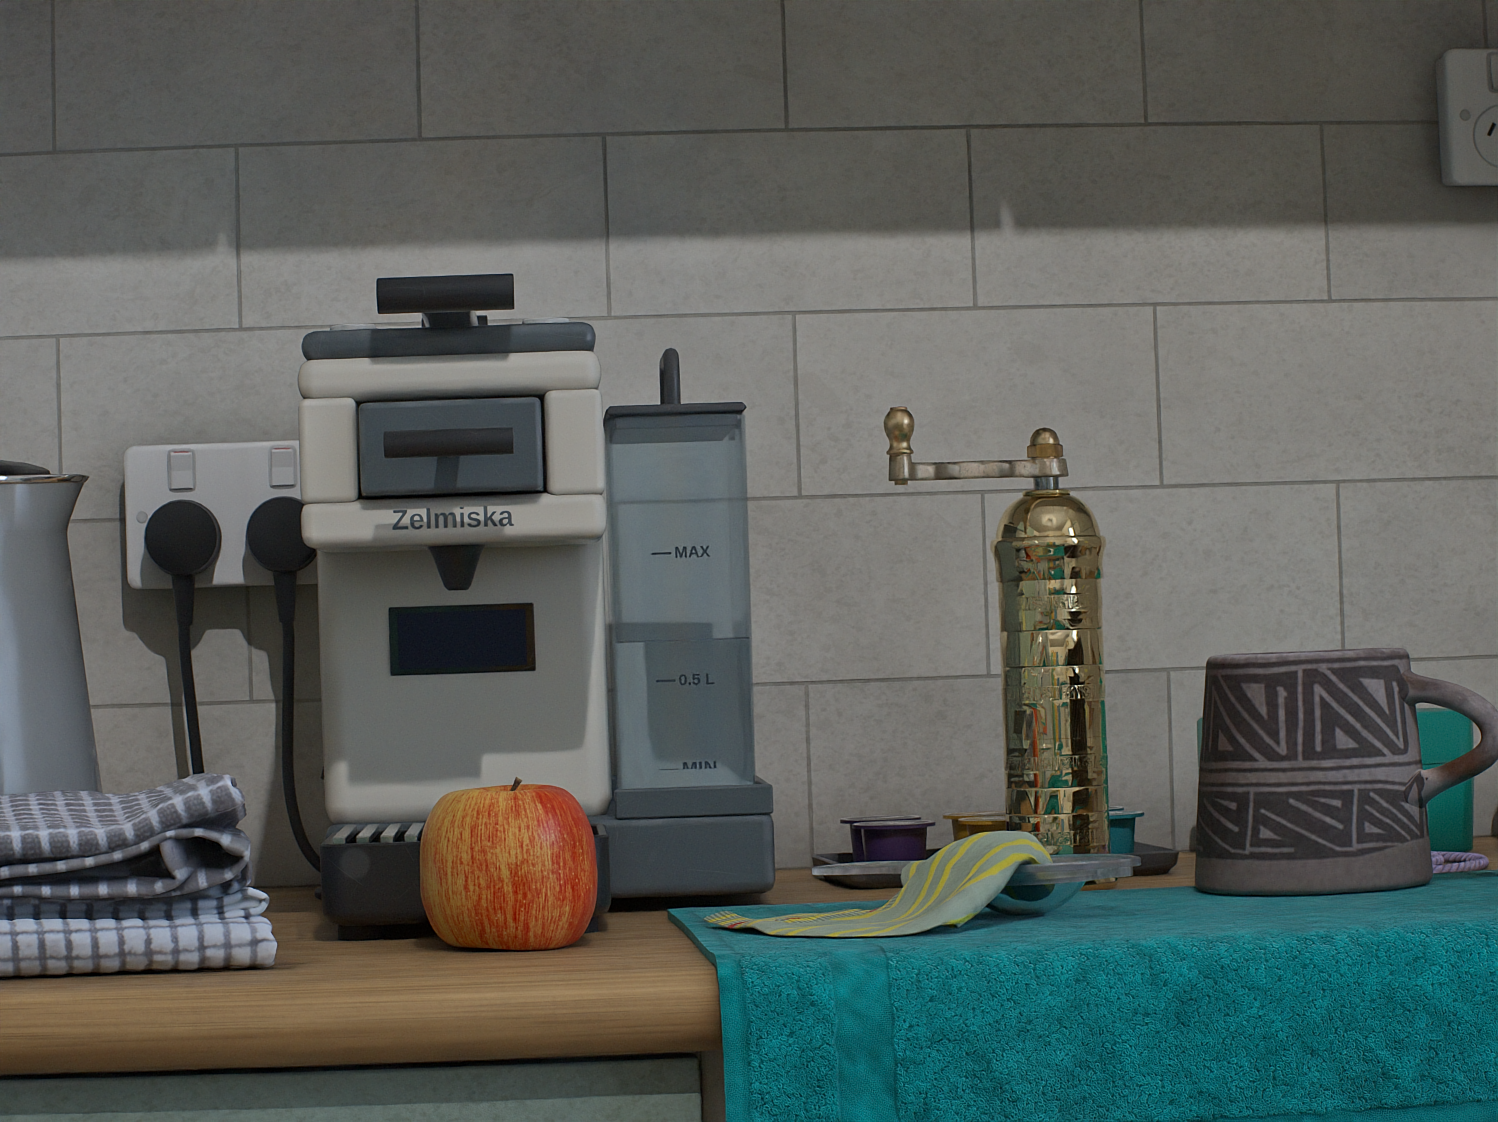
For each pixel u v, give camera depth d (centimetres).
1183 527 204.9
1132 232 205.0
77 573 199.5
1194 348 205.2
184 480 197.0
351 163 201.2
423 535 164.4
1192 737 204.8
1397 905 156.1
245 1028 141.3
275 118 200.9
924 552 203.6
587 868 156.0
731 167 203.0
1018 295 204.3
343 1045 141.8
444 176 201.6
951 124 204.2
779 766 202.7
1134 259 204.9
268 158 200.8
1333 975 144.7
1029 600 177.2
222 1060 141.8
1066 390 204.5
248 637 200.3
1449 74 203.7
